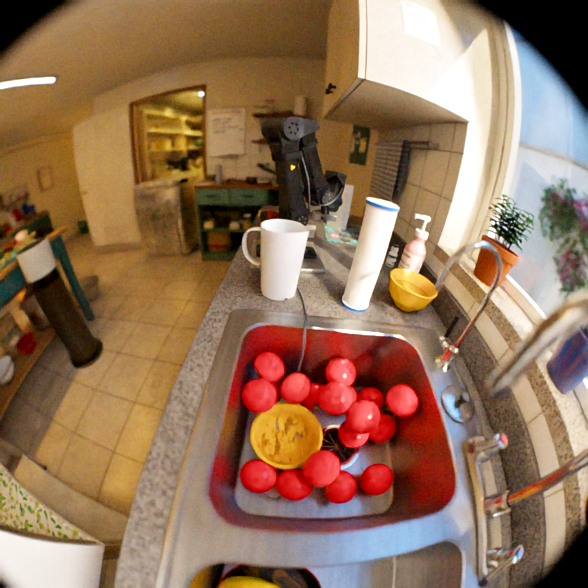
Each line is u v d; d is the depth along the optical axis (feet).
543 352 0.261
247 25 2.200
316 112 5.527
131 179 7.237
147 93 4.920
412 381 1.359
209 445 0.882
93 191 7.164
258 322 1.510
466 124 0.951
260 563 0.502
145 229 7.895
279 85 4.948
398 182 2.356
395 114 1.596
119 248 9.258
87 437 3.115
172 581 0.386
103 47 1.525
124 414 3.670
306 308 1.631
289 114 5.267
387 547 0.510
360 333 1.485
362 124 2.636
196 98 8.863
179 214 7.521
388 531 0.568
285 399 1.471
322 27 2.111
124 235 8.836
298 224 1.540
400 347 1.492
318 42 2.910
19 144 4.369
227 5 1.296
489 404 0.938
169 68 4.200
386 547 0.511
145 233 8.012
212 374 1.171
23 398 3.239
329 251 2.484
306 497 1.171
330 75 1.866
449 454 0.813
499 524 0.357
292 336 1.558
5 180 4.629
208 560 0.493
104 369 4.400
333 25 1.165
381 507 1.067
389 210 1.132
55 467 2.411
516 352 0.340
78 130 5.040
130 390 4.102
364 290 1.533
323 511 1.090
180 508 0.646
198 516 0.635
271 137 1.453
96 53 1.631
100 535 1.447
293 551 0.544
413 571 0.542
